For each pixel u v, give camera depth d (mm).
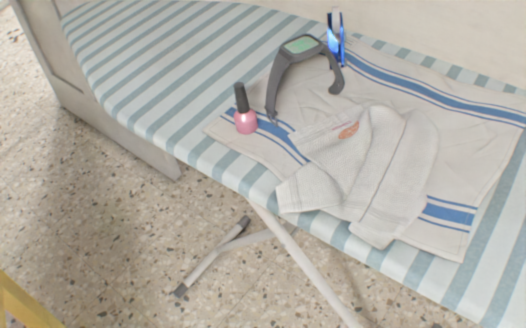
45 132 2031
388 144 502
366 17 828
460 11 691
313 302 1307
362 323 1239
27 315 785
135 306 1358
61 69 1833
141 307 1354
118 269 1462
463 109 559
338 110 587
